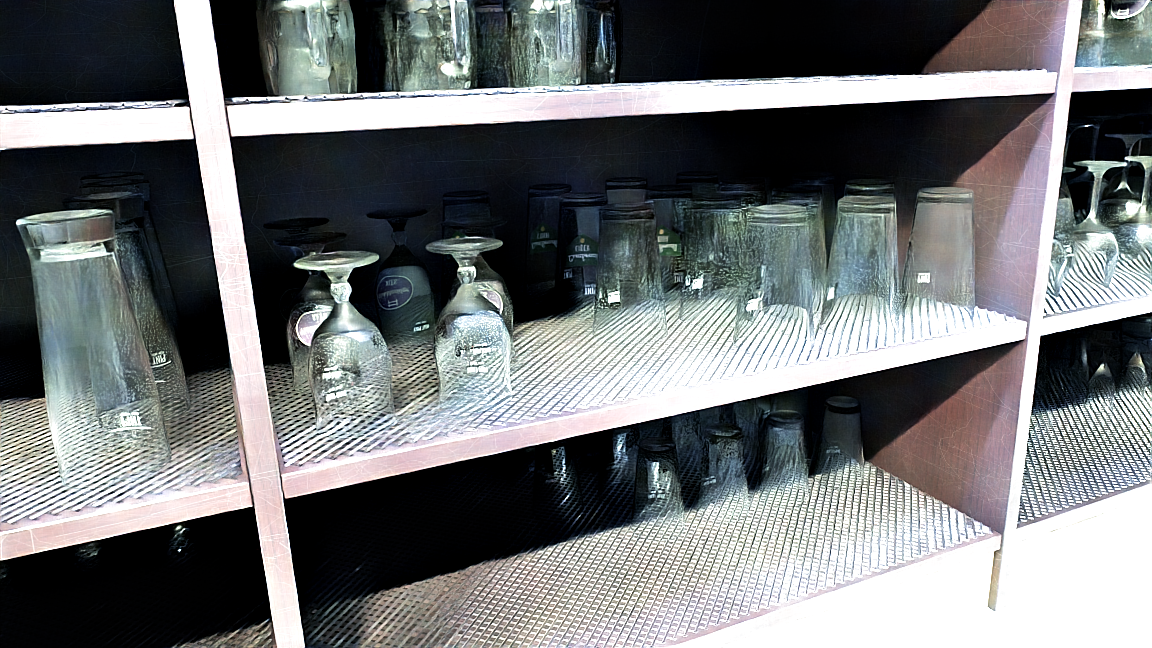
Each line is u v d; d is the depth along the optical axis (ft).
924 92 2.733
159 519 2.051
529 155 4.030
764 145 4.578
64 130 1.776
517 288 3.982
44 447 2.370
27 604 3.225
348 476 2.227
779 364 2.843
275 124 1.945
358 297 3.852
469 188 3.946
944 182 3.494
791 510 3.710
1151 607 3.575
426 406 2.573
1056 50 2.959
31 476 2.173
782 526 3.601
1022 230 3.188
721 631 2.940
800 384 2.815
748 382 2.719
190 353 3.157
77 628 3.059
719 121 4.424
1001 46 3.157
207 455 2.274
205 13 1.824
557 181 4.123
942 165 3.491
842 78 2.615
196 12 1.816
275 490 2.144
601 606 3.083
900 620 3.385
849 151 3.982
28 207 3.235
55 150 3.226
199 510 2.086
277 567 2.196
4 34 3.074
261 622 3.073
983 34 3.221
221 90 1.873
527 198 4.079
